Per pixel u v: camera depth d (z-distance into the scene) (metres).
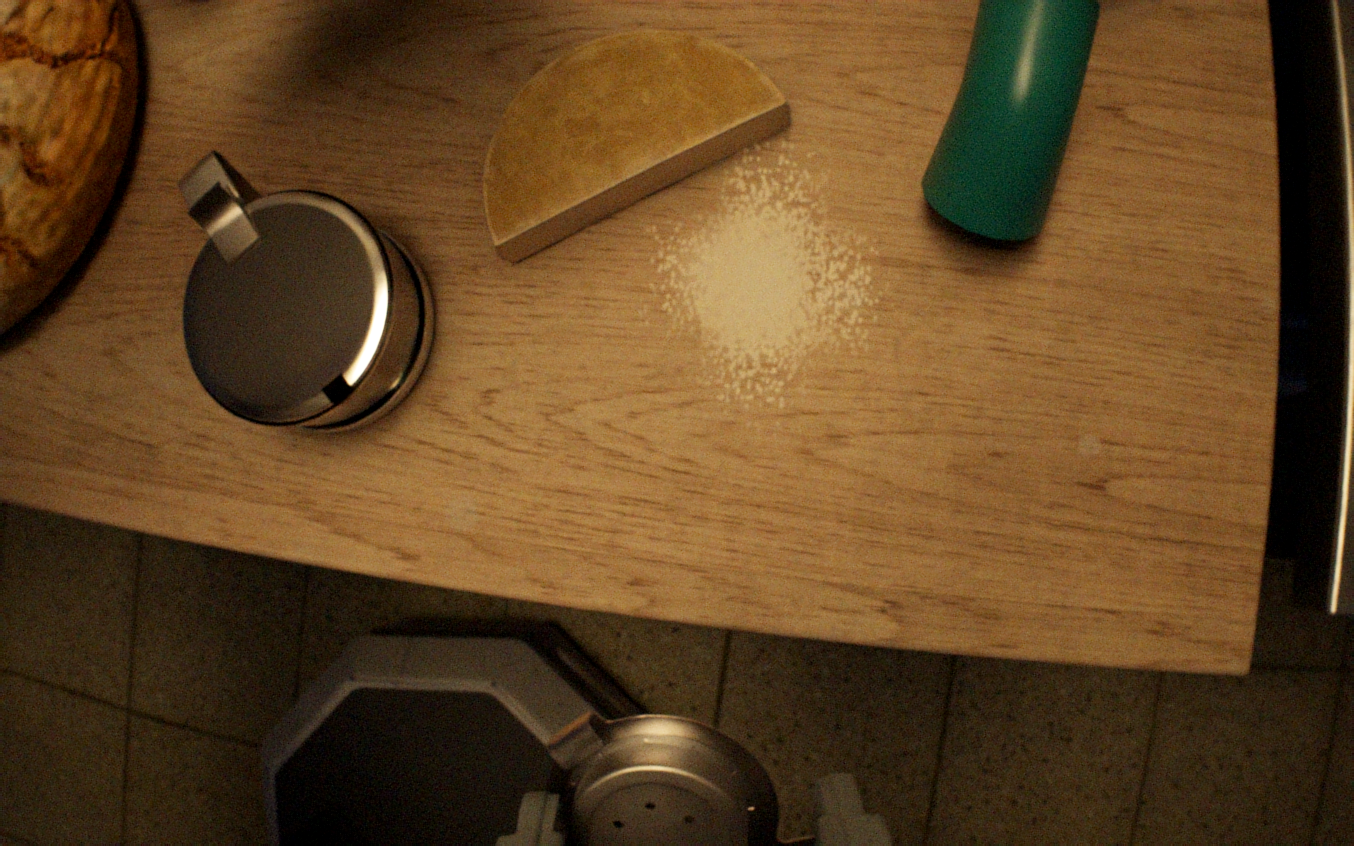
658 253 0.426
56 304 0.458
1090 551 0.396
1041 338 0.406
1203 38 0.409
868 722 1.245
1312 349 0.404
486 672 1.065
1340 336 0.379
